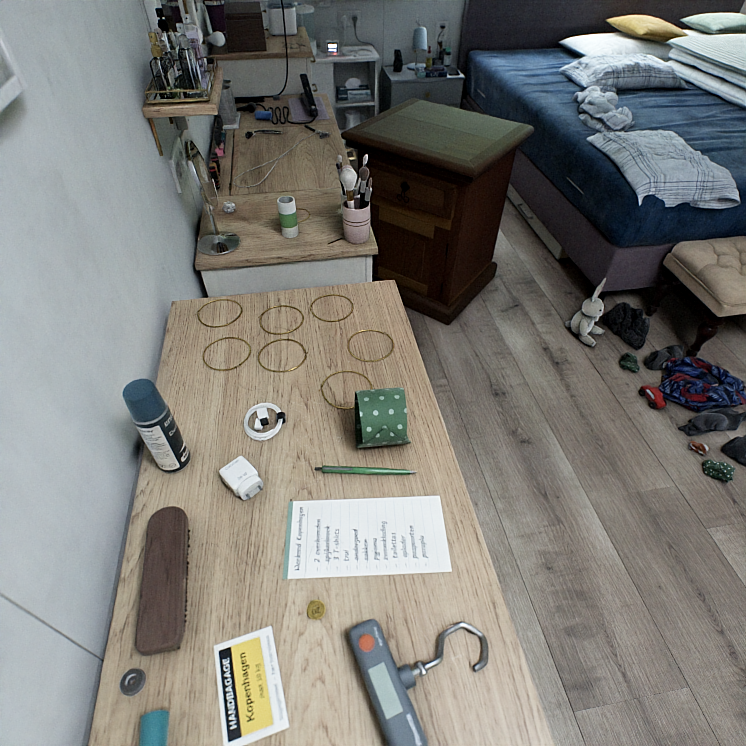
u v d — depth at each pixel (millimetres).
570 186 2333
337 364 851
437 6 3268
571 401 1921
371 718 496
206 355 865
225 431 748
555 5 3275
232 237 1309
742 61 2548
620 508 1599
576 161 2251
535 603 1390
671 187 1891
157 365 889
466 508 660
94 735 485
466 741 483
